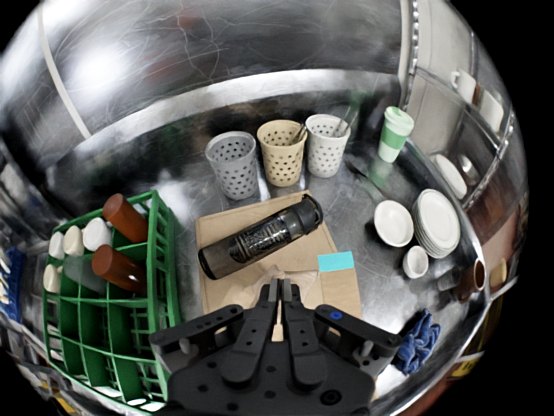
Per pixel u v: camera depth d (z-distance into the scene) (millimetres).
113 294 292
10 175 246
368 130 518
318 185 470
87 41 181
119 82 301
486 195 394
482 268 125
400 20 197
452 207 279
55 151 349
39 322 321
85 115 323
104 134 378
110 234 382
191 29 258
